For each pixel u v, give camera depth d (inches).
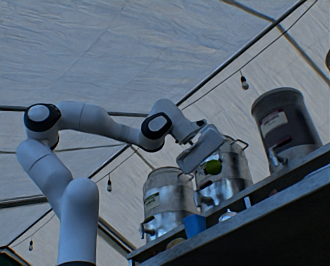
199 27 108.63
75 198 43.22
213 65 136.55
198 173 71.96
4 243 242.91
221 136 52.47
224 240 39.75
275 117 63.12
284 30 126.17
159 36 104.52
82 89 116.78
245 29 122.38
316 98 133.51
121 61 107.37
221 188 66.74
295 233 39.80
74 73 105.72
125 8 88.64
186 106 146.46
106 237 212.57
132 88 127.72
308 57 128.13
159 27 100.40
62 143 141.50
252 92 139.63
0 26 79.86
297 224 37.97
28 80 102.08
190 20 103.41
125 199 190.57
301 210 35.44
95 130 53.67
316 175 33.00
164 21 98.84
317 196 33.42
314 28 122.99
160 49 109.89
